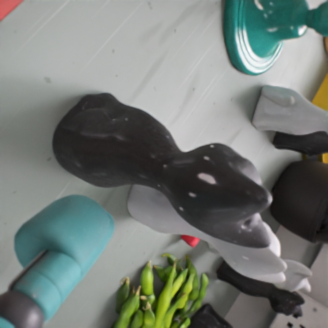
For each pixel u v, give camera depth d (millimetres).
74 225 72
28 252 71
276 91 255
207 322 333
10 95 119
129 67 158
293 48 295
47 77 128
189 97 203
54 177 148
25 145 132
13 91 119
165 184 96
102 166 117
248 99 262
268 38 214
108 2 136
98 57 143
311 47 330
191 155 91
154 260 243
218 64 213
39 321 53
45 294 57
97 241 77
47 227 68
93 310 208
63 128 130
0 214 133
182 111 202
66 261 66
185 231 165
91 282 196
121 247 206
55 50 126
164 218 169
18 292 54
